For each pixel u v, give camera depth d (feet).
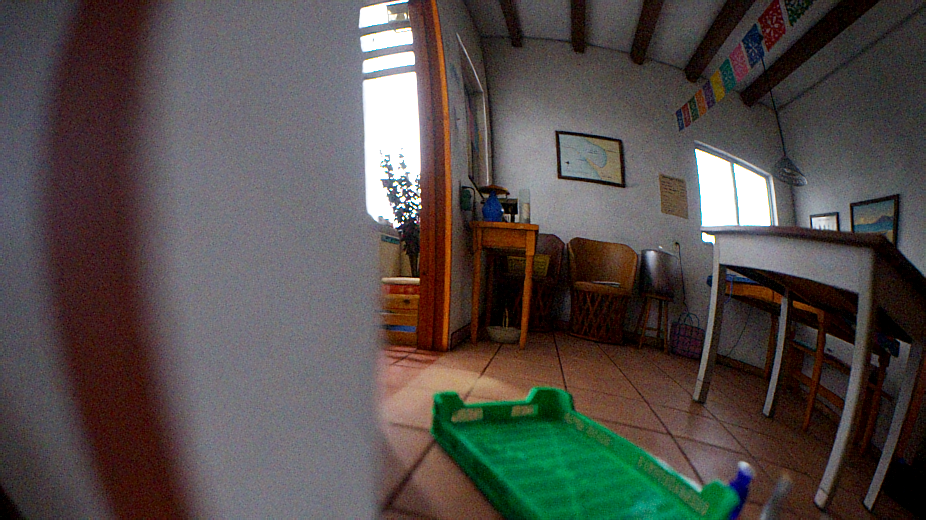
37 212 0.333
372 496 0.849
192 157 0.255
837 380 2.948
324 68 0.355
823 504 1.224
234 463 0.409
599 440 2.447
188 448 0.343
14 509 1.476
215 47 0.210
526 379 4.309
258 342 0.404
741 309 6.033
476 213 6.612
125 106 0.200
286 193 0.379
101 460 0.465
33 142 0.288
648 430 2.859
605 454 2.349
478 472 2.169
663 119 4.760
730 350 6.720
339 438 0.638
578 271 8.075
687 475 2.080
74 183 0.270
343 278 0.542
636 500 1.813
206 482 0.374
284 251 0.405
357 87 0.437
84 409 0.432
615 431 2.833
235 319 0.364
